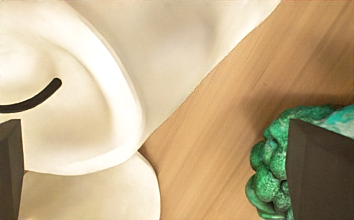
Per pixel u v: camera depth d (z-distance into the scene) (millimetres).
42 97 178
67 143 186
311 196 140
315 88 286
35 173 331
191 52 185
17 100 189
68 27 164
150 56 176
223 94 304
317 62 280
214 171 323
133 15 176
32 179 328
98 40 164
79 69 179
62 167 188
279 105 296
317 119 272
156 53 177
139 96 171
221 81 302
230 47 214
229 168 319
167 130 324
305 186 143
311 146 138
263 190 279
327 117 271
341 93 282
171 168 332
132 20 176
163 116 186
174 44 181
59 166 188
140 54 174
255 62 291
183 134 321
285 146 272
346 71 277
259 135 306
